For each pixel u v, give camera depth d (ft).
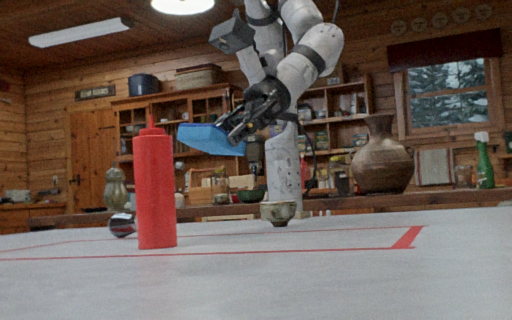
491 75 17.251
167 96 20.162
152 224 2.453
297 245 2.175
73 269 1.825
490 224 2.627
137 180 2.497
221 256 1.936
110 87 22.366
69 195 22.924
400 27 18.074
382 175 7.361
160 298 1.145
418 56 17.570
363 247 1.927
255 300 1.052
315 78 3.331
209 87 19.429
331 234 2.651
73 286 1.413
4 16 16.098
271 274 1.396
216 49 20.680
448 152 17.129
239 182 12.433
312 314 0.895
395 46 17.881
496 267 1.269
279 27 4.318
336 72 18.023
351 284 1.164
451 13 17.538
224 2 17.523
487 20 17.123
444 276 1.189
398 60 17.816
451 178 17.057
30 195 22.832
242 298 1.082
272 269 1.493
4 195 22.656
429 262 1.428
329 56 3.333
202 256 1.981
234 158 20.144
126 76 22.176
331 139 18.132
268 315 0.909
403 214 4.284
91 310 1.059
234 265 1.642
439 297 0.966
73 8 15.591
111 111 22.300
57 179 23.273
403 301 0.952
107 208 10.141
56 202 22.735
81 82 23.025
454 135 17.327
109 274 1.621
